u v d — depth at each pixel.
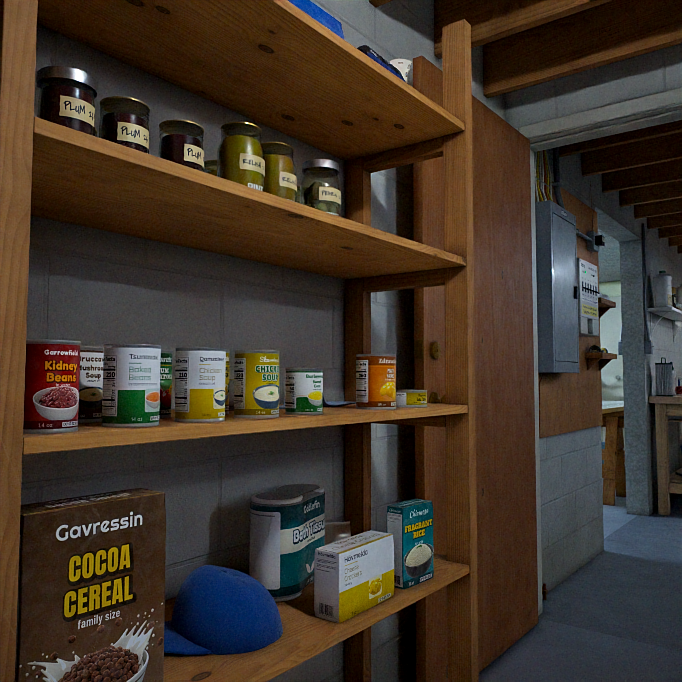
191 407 0.930
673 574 3.237
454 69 1.617
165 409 1.029
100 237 1.202
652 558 3.524
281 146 1.163
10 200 0.693
